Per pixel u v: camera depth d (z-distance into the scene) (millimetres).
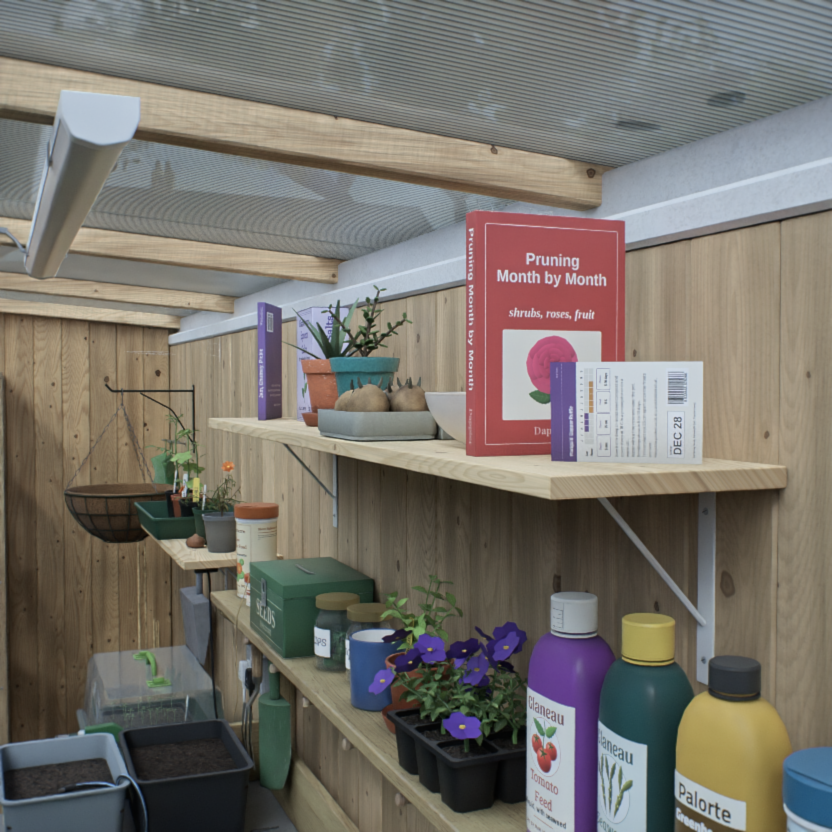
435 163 1113
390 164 1093
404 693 1225
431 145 1110
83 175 1016
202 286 2832
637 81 901
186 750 2210
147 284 2881
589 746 974
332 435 1306
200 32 857
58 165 1026
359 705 1476
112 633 3913
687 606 963
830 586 830
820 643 840
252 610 1952
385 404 1242
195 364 3453
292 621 1747
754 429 911
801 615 860
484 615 1423
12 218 1876
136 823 2036
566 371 910
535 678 1025
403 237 1802
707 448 972
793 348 865
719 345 954
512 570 1345
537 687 1021
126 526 3281
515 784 1145
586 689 973
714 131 1034
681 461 893
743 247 921
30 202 1715
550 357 1008
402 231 1742
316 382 1629
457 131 1103
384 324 1776
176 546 2553
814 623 846
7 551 3765
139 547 3852
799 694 863
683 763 808
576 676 976
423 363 1614
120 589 3920
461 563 1493
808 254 848
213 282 2715
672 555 1024
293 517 2333
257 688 2258
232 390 2922
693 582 994
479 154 1132
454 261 1485
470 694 1188
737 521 933
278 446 2451
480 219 975
